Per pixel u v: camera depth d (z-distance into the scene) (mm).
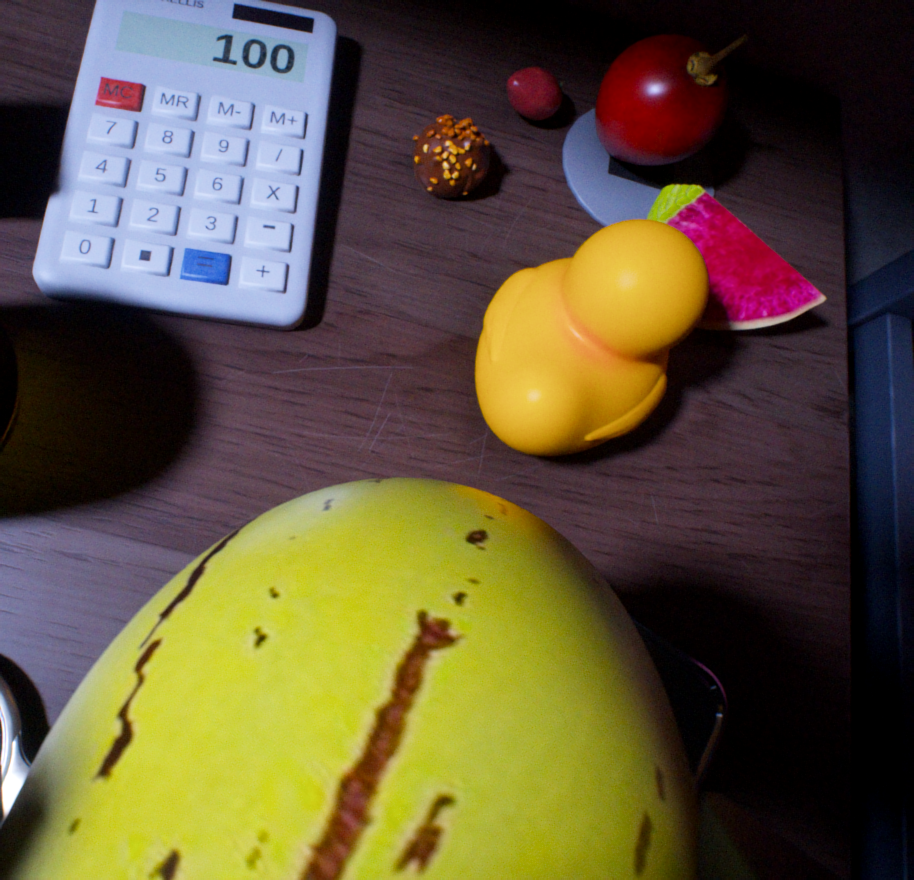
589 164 348
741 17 371
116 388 278
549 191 342
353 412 291
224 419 281
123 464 270
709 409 320
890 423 447
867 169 445
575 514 294
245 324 292
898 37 363
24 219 293
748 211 359
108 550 259
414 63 352
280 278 287
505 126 349
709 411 320
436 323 310
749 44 385
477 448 296
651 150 315
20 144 302
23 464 263
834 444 326
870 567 433
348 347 300
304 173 304
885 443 447
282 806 53
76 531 259
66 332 281
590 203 341
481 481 292
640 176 351
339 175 324
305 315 301
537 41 370
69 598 252
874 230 492
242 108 304
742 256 301
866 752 402
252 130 305
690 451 312
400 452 290
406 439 292
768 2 361
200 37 312
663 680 244
